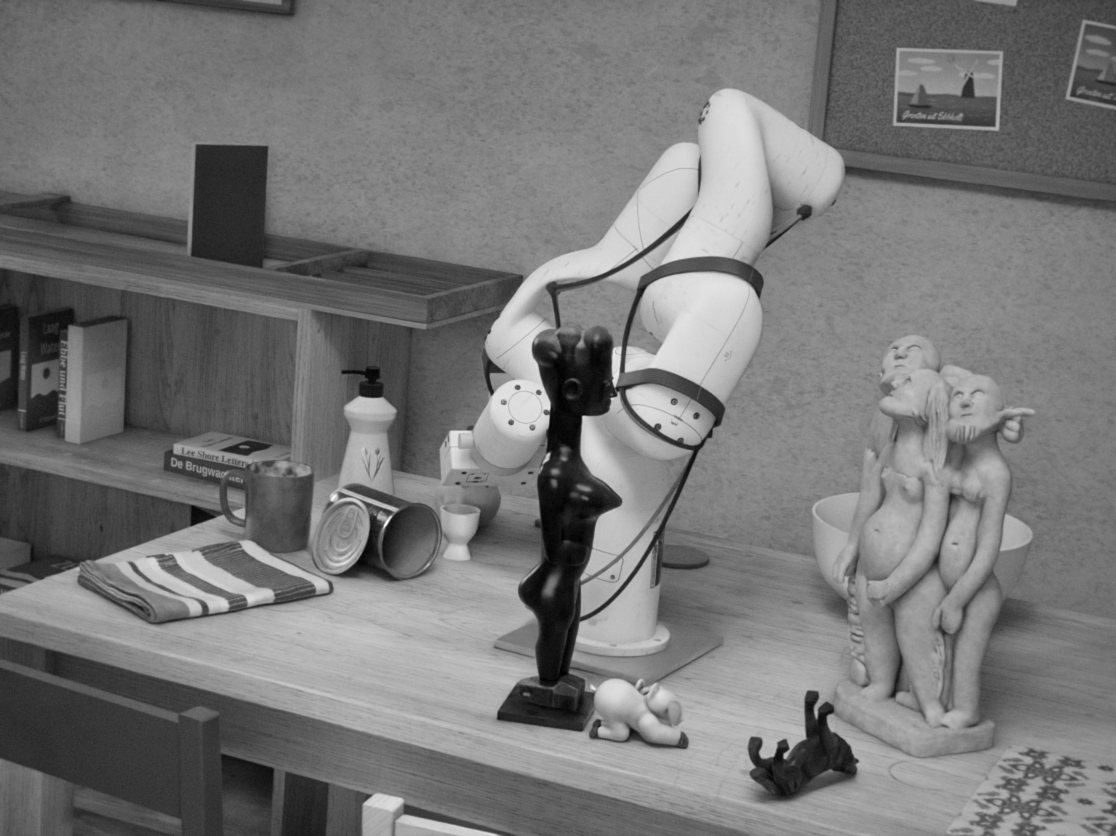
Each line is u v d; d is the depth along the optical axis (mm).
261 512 2689
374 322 3456
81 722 1987
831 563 2578
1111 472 3116
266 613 2478
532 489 3521
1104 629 2663
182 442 3552
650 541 2399
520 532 2866
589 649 2403
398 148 3523
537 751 2154
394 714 2218
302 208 3619
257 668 2307
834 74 3176
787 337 3292
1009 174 3086
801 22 3201
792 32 3209
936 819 2062
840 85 3175
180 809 1954
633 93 3333
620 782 2119
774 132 2400
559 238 3427
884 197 3191
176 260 3376
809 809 2061
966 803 2105
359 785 2300
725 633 2537
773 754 2188
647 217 2504
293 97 3591
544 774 2154
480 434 2591
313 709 2260
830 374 3272
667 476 2407
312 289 3279
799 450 3314
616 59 3335
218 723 1930
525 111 3415
